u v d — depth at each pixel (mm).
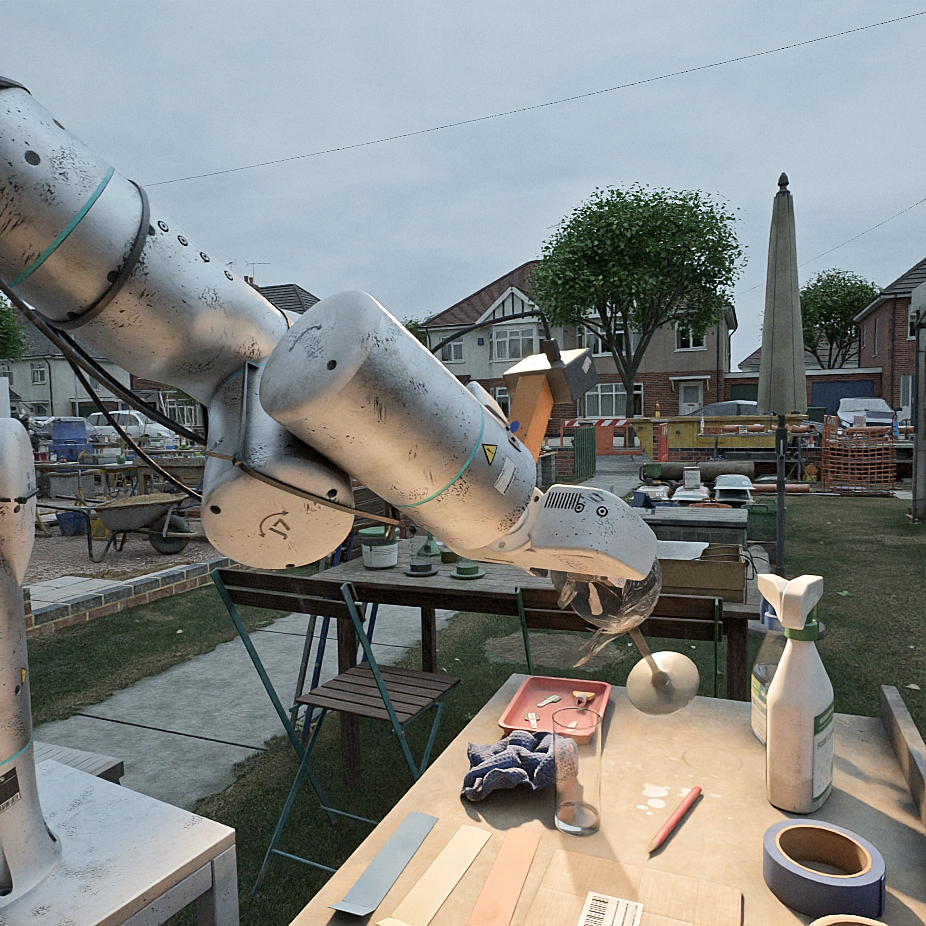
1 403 7183
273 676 3431
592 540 512
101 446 13202
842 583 4902
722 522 4319
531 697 1123
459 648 3734
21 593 658
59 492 11197
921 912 638
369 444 434
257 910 1797
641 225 20245
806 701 784
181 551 6679
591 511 522
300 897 1838
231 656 3731
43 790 809
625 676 3296
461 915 647
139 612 4388
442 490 474
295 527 472
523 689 1114
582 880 684
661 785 861
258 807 2277
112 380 510
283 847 2057
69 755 1610
